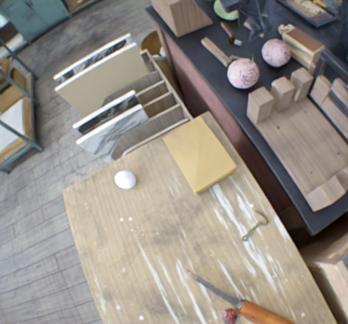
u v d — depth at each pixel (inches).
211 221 19.32
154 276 18.29
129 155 23.76
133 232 20.32
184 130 21.09
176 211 20.34
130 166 23.20
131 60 36.61
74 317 48.69
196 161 19.59
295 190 18.73
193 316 16.23
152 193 21.52
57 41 104.96
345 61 23.00
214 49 26.80
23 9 92.19
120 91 41.39
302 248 29.24
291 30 23.39
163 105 40.24
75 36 101.92
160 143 23.55
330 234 25.93
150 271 18.54
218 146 19.73
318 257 20.02
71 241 57.99
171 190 21.25
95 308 49.04
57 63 95.06
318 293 14.72
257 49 26.29
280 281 15.96
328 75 22.70
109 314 17.44
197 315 16.20
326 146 19.07
